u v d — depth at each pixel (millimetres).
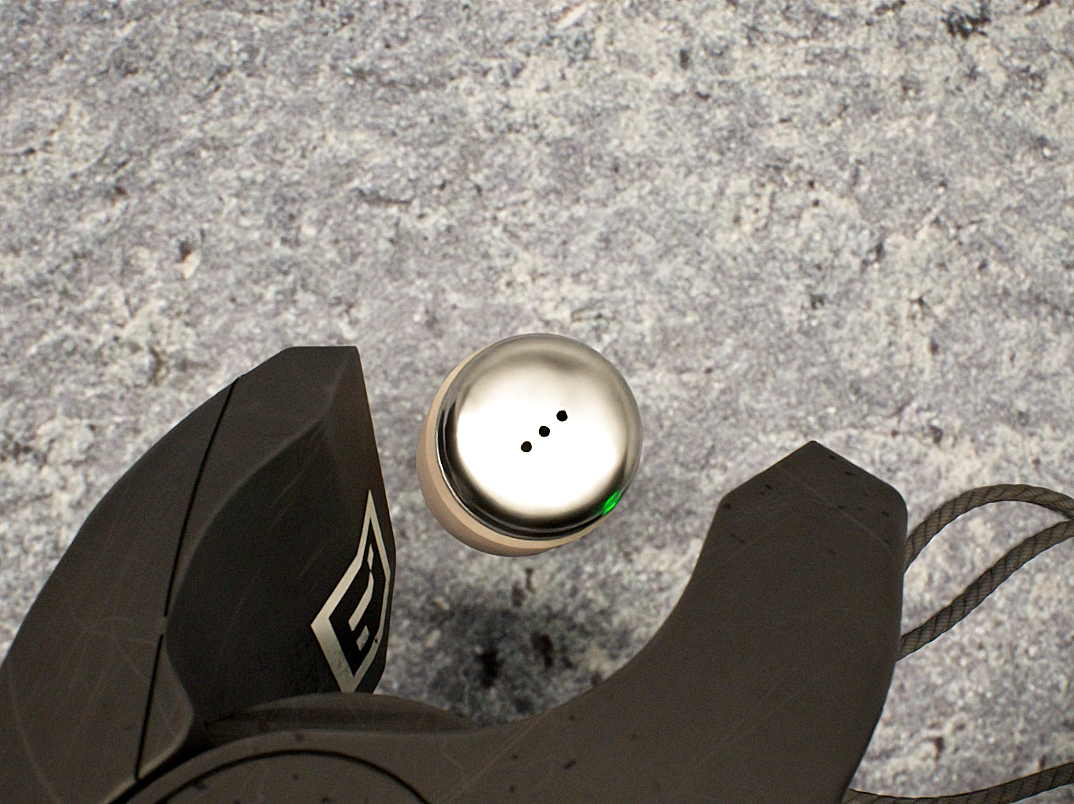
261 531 125
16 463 258
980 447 281
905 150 290
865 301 283
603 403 162
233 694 120
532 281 276
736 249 282
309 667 149
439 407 175
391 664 259
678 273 279
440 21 283
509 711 261
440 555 264
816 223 285
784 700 92
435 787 84
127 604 101
